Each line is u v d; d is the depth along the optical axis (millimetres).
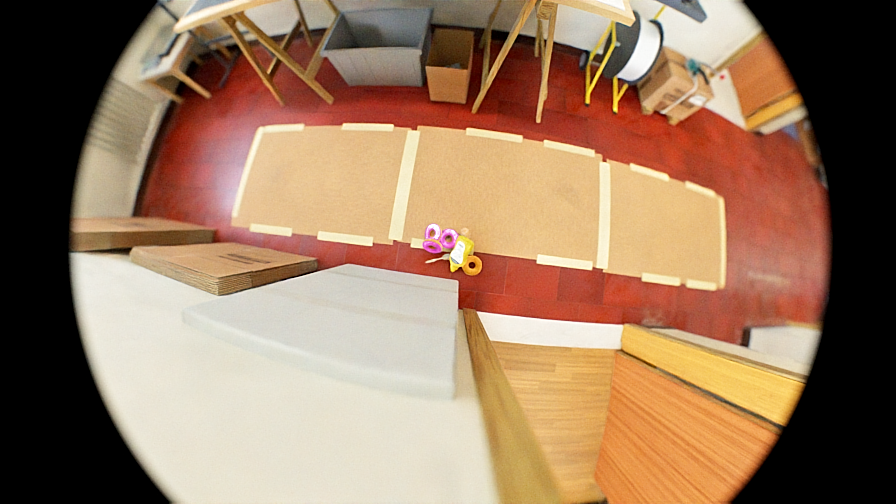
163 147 1263
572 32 1129
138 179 1140
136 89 884
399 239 1165
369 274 980
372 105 1255
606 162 1213
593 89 1271
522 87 1266
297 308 491
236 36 690
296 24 1079
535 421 1062
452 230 1128
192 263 628
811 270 1123
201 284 565
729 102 1297
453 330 527
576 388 1079
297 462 160
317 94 1272
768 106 1023
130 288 376
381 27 1112
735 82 1277
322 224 1176
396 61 1054
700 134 1248
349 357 347
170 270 574
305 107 1262
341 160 1215
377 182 1199
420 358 384
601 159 1212
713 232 1165
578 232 1166
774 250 1150
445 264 1154
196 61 1298
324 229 1173
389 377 325
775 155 1249
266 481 128
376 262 1156
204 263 663
